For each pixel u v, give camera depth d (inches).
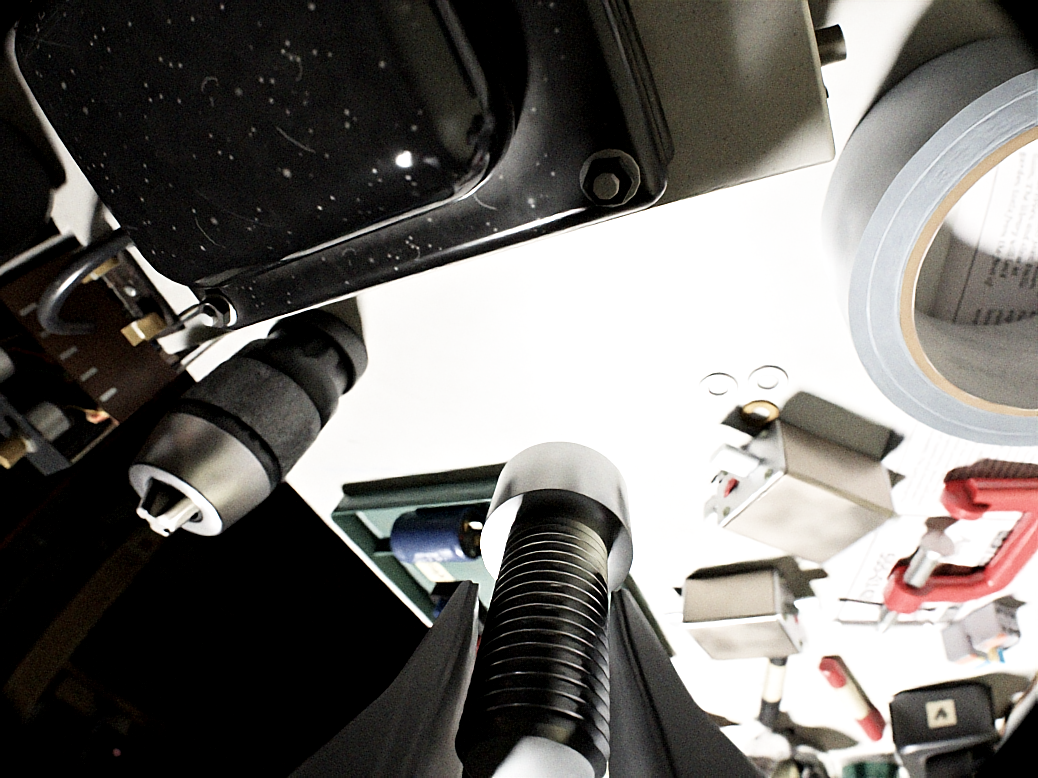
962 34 4.58
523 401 9.36
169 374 8.72
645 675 2.63
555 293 7.84
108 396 7.76
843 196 5.32
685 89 3.97
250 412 7.19
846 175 5.36
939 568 9.23
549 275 7.68
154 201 3.26
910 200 4.29
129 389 8.09
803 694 13.44
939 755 10.82
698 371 8.02
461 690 2.94
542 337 8.39
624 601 3.33
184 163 3.01
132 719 67.68
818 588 10.46
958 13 4.47
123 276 6.82
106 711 65.81
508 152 3.36
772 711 13.40
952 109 3.86
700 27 3.67
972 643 9.48
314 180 2.88
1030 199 5.30
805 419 8.04
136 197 3.27
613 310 7.76
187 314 7.11
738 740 16.44
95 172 3.24
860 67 5.12
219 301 4.83
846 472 7.57
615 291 7.56
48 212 5.99
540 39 2.90
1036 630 9.65
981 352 5.92
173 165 3.04
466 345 8.91
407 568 14.08
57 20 2.58
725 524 8.32
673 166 4.35
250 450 7.01
